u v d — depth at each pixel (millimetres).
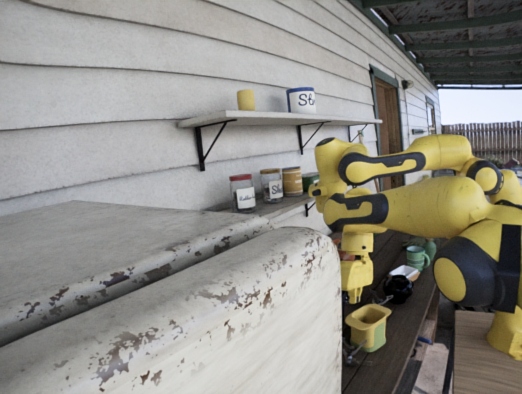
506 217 378
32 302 135
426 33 3111
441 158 826
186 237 238
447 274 369
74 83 661
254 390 170
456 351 889
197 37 977
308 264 217
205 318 144
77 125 681
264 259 194
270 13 1292
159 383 117
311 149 1604
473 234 374
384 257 1579
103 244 236
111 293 171
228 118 834
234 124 1062
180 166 933
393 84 2985
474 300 342
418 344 1671
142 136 833
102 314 128
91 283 162
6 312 124
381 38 2785
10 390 82
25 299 135
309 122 1353
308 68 1578
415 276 1248
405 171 837
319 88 1655
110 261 192
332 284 251
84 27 663
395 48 3231
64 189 662
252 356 169
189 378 131
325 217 760
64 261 196
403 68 3547
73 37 641
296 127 1479
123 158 783
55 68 620
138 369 111
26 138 579
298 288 207
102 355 104
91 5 662
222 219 289
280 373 193
